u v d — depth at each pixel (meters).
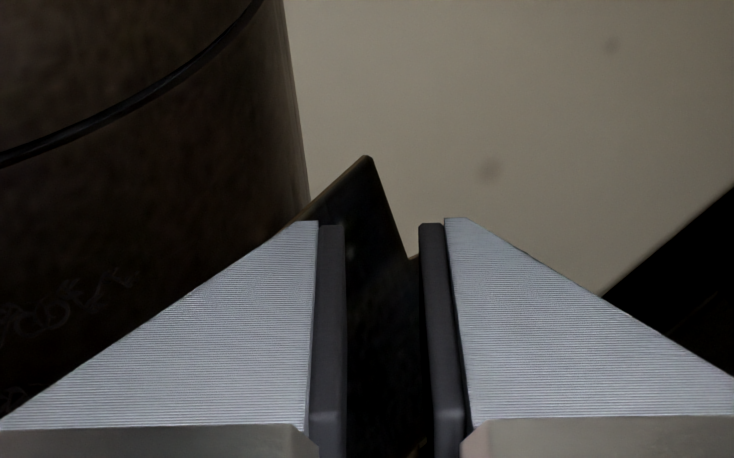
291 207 0.198
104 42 0.163
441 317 0.123
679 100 0.322
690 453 0.095
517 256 0.130
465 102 0.303
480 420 0.104
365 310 0.204
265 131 0.189
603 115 0.317
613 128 0.319
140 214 0.173
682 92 0.322
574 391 0.107
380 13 0.288
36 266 0.168
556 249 0.326
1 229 0.164
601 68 0.312
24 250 0.166
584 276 0.332
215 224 0.182
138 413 0.106
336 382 0.114
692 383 0.108
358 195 0.203
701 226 1.362
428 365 0.120
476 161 0.310
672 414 0.104
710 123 0.328
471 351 0.114
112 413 0.106
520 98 0.308
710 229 1.341
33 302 0.169
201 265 0.182
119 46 0.164
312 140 0.294
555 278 0.126
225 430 0.098
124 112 0.168
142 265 0.175
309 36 0.285
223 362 0.113
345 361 0.132
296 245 0.134
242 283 0.126
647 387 0.108
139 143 0.170
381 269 0.206
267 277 0.127
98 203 0.169
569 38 0.306
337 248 0.134
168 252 0.177
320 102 0.291
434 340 0.120
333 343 0.119
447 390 0.113
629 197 0.328
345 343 0.133
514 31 0.301
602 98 0.315
